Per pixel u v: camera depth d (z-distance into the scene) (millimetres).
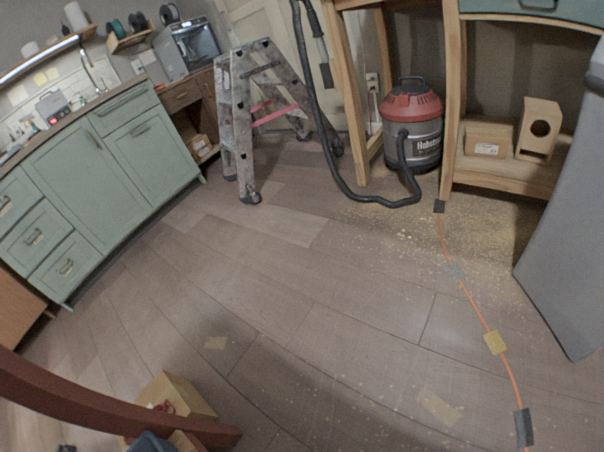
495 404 414
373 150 1155
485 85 952
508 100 925
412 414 473
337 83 859
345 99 888
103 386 720
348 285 801
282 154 1721
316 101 850
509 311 558
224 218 1323
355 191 1163
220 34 1591
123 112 1146
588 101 244
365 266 837
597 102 225
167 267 1154
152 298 1019
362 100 1452
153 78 1633
